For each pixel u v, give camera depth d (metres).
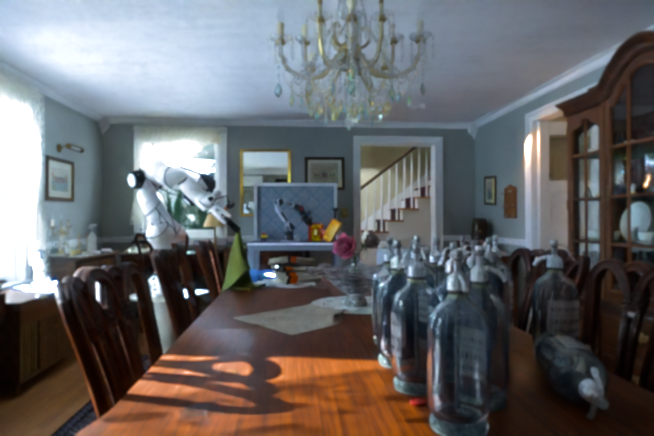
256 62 3.419
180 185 2.215
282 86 4.037
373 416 0.799
